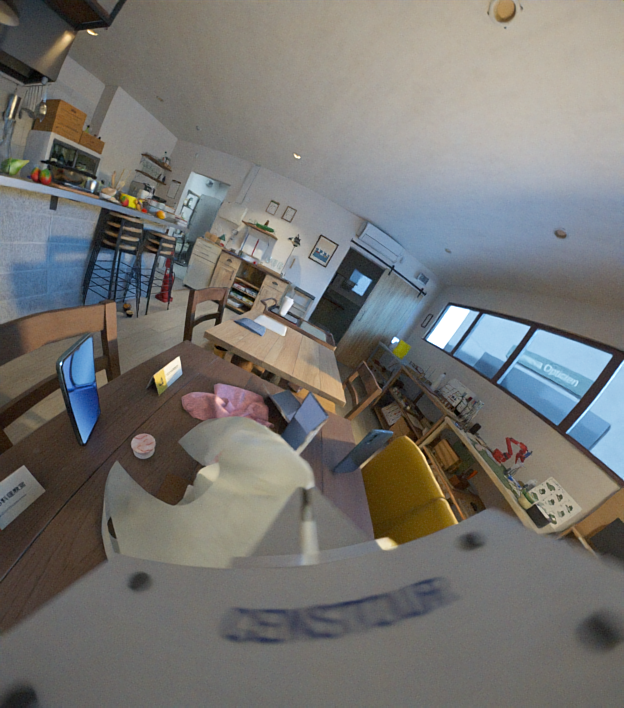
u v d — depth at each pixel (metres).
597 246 0.531
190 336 0.854
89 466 0.178
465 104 0.452
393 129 0.868
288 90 0.808
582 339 0.918
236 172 2.372
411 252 2.845
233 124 1.405
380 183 1.602
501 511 1.045
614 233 0.386
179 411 0.354
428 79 0.422
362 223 2.765
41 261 0.654
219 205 3.660
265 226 2.662
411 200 1.595
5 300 0.509
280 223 2.796
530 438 1.106
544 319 1.283
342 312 5.089
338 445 0.542
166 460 0.262
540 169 0.491
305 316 3.357
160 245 1.439
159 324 1.691
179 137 1.916
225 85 0.826
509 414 1.368
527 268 1.252
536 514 0.602
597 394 0.730
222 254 2.652
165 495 0.218
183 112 1.260
